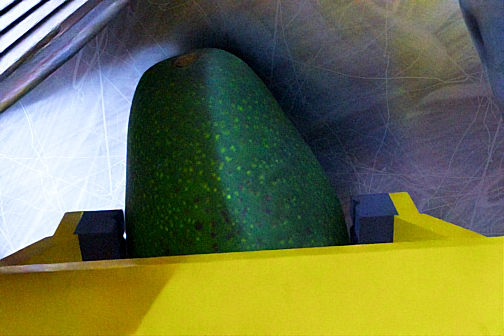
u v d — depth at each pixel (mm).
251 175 162
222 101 164
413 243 140
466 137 199
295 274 128
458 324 114
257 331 112
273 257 133
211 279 126
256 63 190
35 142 208
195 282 125
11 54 96
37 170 214
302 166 171
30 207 222
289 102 197
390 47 186
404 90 192
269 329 113
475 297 121
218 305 119
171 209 161
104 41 189
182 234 160
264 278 126
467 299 120
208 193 160
